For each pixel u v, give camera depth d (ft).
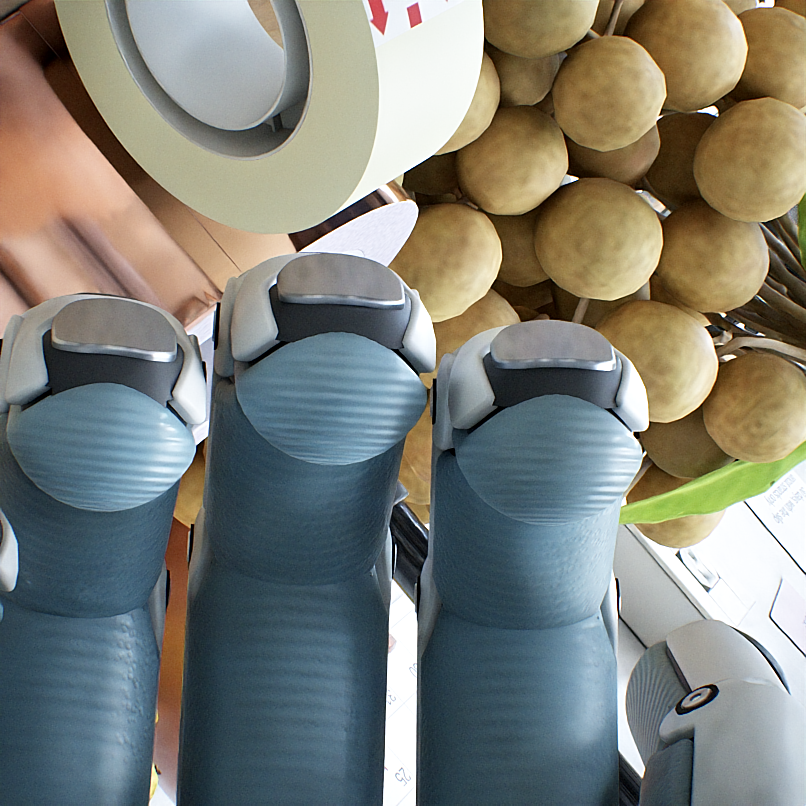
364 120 0.758
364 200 0.929
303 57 0.778
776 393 1.560
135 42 0.839
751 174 1.454
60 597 0.534
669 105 1.471
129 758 0.541
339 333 0.448
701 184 1.486
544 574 0.541
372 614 0.574
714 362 1.541
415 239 1.439
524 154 1.433
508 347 0.467
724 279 1.530
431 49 0.761
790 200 1.475
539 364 0.456
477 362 0.469
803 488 5.239
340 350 0.447
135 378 0.432
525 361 0.456
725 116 1.478
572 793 0.547
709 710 0.575
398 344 0.454
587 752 0.553
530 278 1.567
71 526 0.511
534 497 0.461
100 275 0.870
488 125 1.421
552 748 0.549
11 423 0.442
